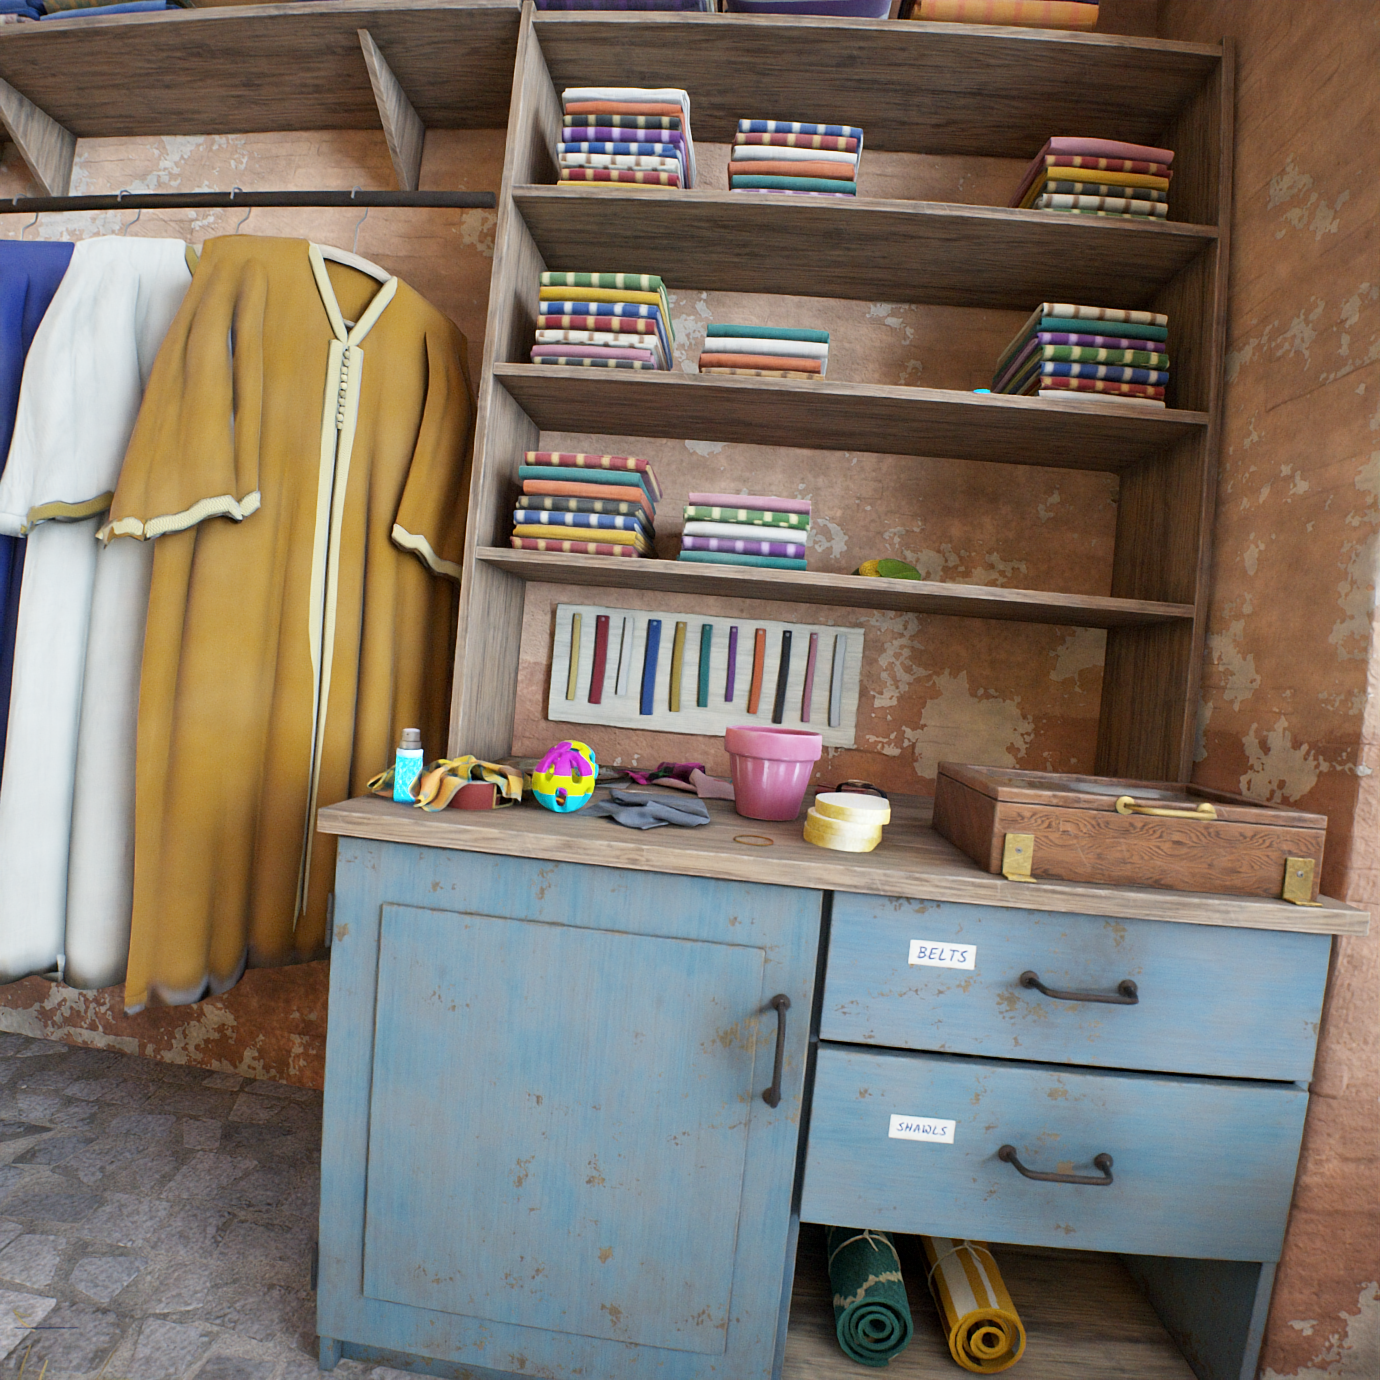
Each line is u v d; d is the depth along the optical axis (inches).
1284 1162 31.75
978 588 45.43
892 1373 35.55
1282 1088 31.96
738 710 57.61
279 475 45.07
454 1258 34.37
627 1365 34.02
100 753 44.70
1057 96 49.27
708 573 46.61
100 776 44.71
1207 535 44.39
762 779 40.67
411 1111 34.44
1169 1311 38.88
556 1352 34.26
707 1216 33.47
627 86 52.46
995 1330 35.34
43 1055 60.54
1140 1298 41.10
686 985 33.44
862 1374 35.41
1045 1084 32.51
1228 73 43.92
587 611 58.38
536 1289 34.10
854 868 32.28
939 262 50.74
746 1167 33.52
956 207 45.28
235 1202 47.11
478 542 48.04
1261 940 31.77
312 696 46.69
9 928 42.44
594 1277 33.89
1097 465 54.40
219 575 42.83
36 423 41.04
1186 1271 38.02
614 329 47.84
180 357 40.34
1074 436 49.01
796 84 50.92
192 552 42.59
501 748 56.53
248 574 43.97
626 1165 33.72
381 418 49.19
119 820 45.34
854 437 53.83
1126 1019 32.23
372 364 48.76
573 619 58.34
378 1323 34.91
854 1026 33.11
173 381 40.08
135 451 39.57
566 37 48.33
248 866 45.69
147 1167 49.13
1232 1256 31.94
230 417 41.76
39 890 43.30
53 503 41.01
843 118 53.79
